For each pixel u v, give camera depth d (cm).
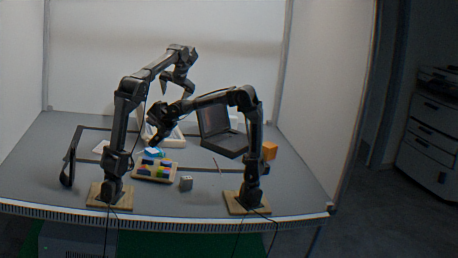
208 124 186.4
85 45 221.2
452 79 215.6
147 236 203.4
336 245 191.6
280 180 143.7
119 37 217.3
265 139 187.3
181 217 124.2
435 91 249.1
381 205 223.3
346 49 129.6
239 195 128.1
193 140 189.6
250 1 201.9
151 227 123.7
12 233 235.5
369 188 252.6
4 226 242.6
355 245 185.9
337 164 123.3
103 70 221.3
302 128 166.8
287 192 133.3
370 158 307.8
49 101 229.5
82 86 224.7
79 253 155.4
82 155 172.3
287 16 196.2
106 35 218.4
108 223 125.8
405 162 254.6
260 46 204.0
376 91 297.8
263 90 206.6
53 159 167.3
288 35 197.4
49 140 187.1
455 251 177.9
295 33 188.9
